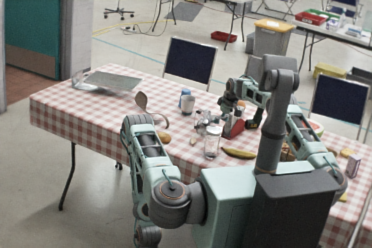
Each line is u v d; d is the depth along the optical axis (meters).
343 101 2.961
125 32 6.481
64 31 4.392
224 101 1.904
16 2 4.545
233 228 1.146
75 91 2.603
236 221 1.137
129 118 1.442
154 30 6.706
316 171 1.089
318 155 1.352
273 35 5.320
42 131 3.673
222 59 5.776
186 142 2.194
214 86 4.915
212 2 9.103
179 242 2.655
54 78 4.639
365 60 6.660
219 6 8.806
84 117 2.322
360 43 4.641
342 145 2.325
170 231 2.739
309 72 5.725
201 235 1.220
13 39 4.758
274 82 1.074
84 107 2.426
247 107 2.634
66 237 2.576
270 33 5.296
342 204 1.835
